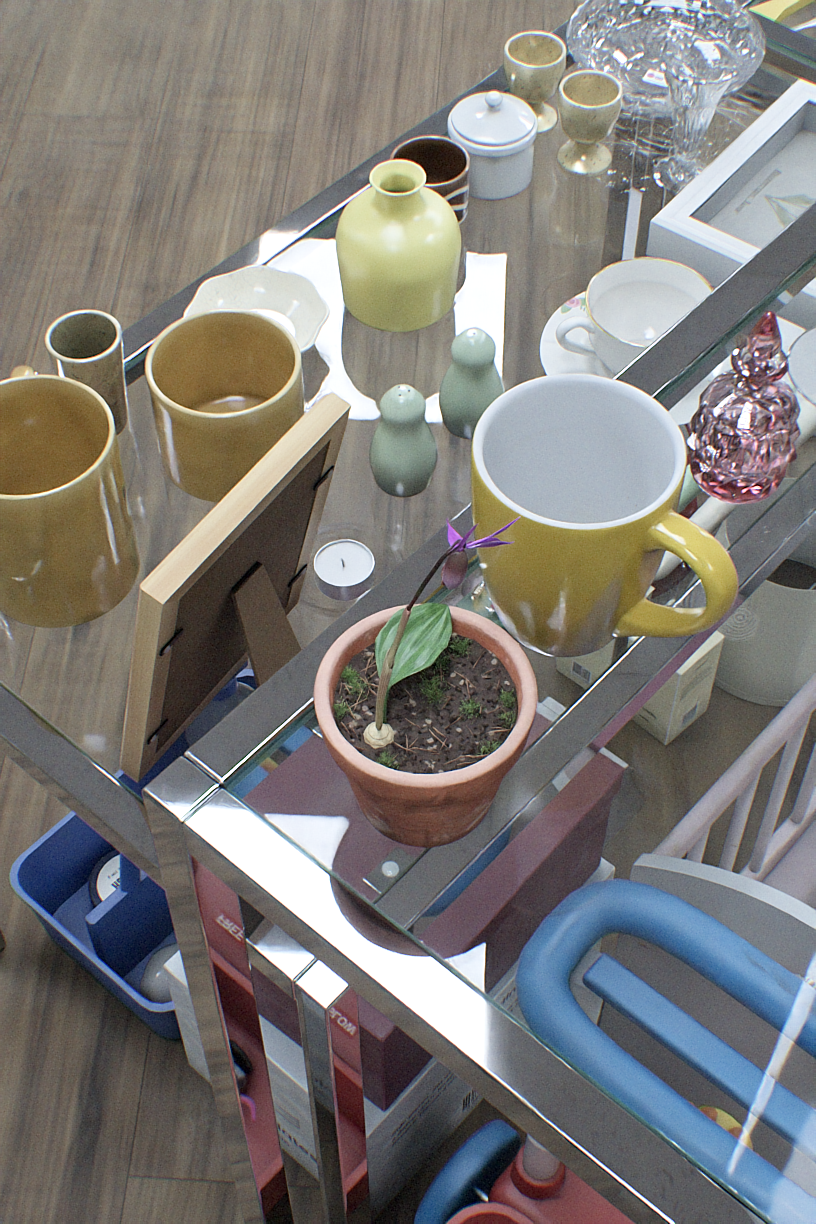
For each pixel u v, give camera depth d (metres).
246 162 2.230
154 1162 1.428
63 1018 1.506
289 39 2.396
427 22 2.420
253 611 0.947
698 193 1.284
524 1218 1.274
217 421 1.073
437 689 0.687
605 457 0.764
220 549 0.861
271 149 2.246
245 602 0.938
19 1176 1.421
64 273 2.101
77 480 0.985
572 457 0.770
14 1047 1.490
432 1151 1.422
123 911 1.454
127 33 2.408
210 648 0.967
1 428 1.057
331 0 2.454
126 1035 1.496
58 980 1.529
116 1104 1.458
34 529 0.999
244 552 0.907
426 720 0.678
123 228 2.151
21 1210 1.403
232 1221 1.397
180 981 1.323
